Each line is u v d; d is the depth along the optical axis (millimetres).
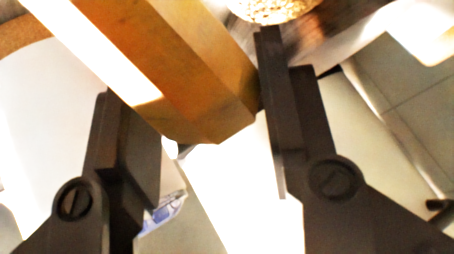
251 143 478
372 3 316
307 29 323
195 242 1351
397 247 76
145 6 70
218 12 361
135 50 76
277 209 458
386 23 410
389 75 674
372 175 454
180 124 99
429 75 610
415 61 622
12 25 213
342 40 446
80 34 72
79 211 91
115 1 67
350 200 78
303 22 325
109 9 68
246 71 102
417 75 628
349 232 74
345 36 444
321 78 507
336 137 468
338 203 80
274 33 107
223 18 379
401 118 685
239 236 494
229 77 94
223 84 91
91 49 76
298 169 90
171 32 76
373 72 701
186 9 80
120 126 101
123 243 103
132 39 74
